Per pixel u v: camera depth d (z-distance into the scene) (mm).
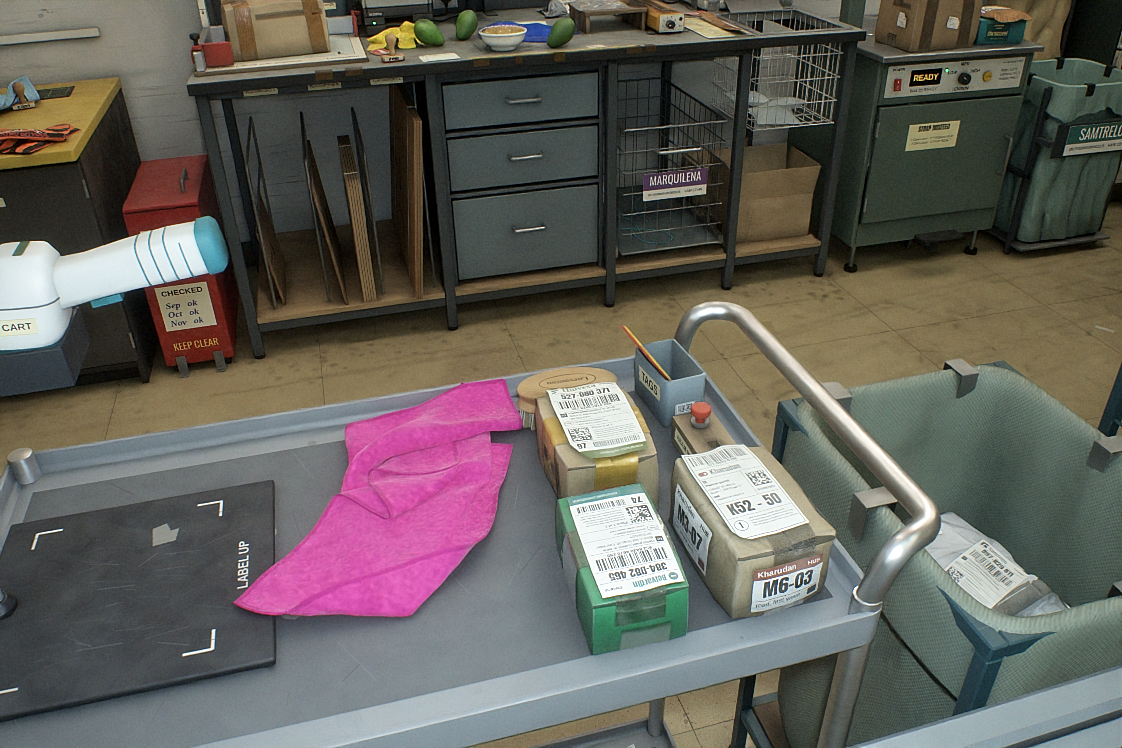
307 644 726
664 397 959
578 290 3146
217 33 2638
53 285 606
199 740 649
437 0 3021
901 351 2761
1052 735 643
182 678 687
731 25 2803
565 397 900
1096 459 1084
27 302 596
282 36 2441
